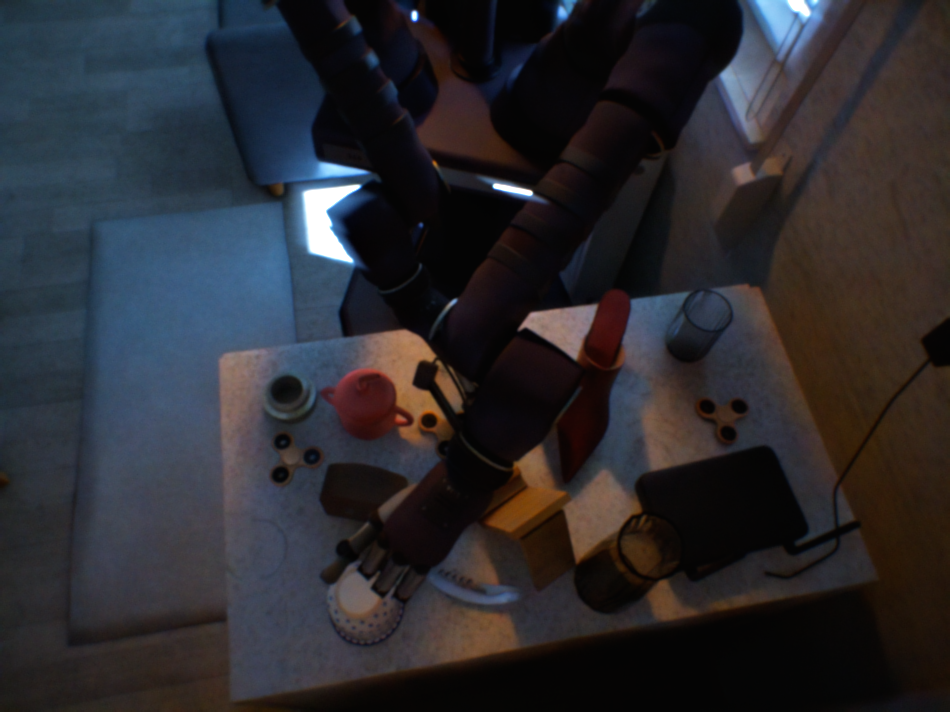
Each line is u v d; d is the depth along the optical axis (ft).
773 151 3.837
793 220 3.746
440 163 3.691
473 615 2.832
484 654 2.772
